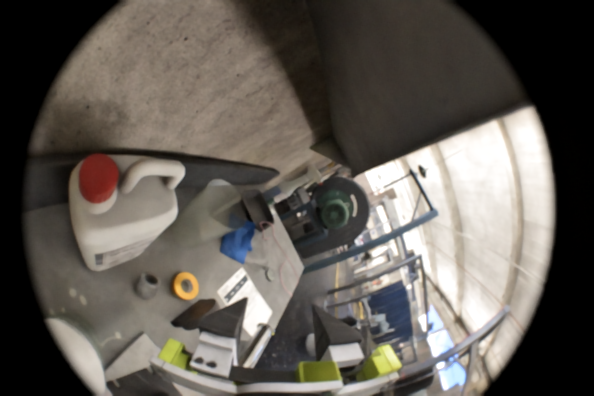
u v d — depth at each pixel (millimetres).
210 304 255
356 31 76
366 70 117
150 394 68
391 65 77
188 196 413
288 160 805
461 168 2826
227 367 59
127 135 154
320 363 64
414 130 107
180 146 278
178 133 239
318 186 1951
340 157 701
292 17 107
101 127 101
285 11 95
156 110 158
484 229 2306
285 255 786
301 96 314
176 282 262
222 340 75
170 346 64
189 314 233
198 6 51
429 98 65
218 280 386
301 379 54
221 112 254
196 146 314
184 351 67
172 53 93
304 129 511
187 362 59
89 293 97
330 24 95
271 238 743
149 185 136
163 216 143
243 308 116
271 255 679
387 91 110
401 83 83
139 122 153
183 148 291
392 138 162
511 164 842
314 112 416
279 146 568
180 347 67
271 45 150
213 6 59
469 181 2631
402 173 7761
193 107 203
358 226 1873
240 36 117
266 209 772
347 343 84
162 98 147
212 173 426
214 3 56
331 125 569
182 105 184
